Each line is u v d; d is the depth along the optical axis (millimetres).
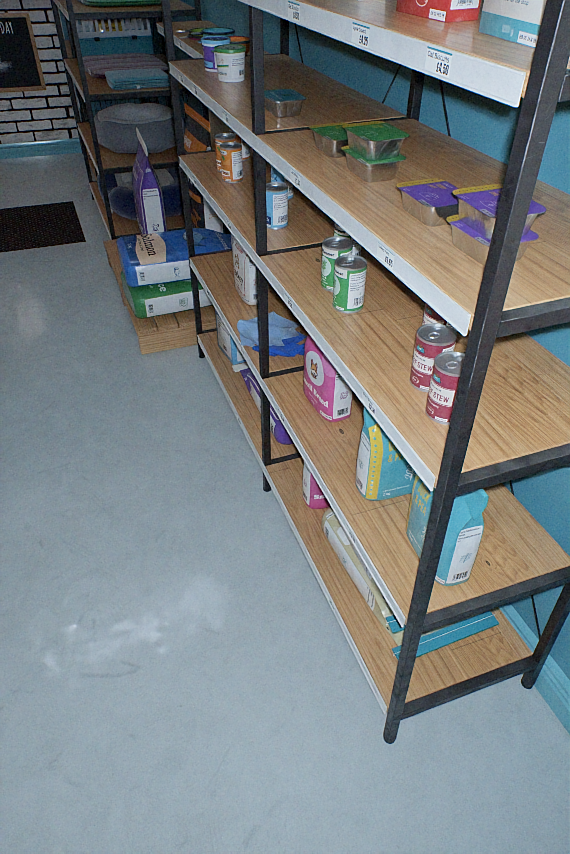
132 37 4138
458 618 1297
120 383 2769
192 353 2959
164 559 2018
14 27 4718
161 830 1433
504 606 1765
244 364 2559
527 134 669
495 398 1189
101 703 1656
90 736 1592
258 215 1609
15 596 1912
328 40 2030
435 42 789
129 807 1469
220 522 2140
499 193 953
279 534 2099
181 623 1838
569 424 1129
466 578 1329
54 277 3560
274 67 2091
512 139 1347
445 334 1164
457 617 1293
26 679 1708
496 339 1352
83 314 3239
